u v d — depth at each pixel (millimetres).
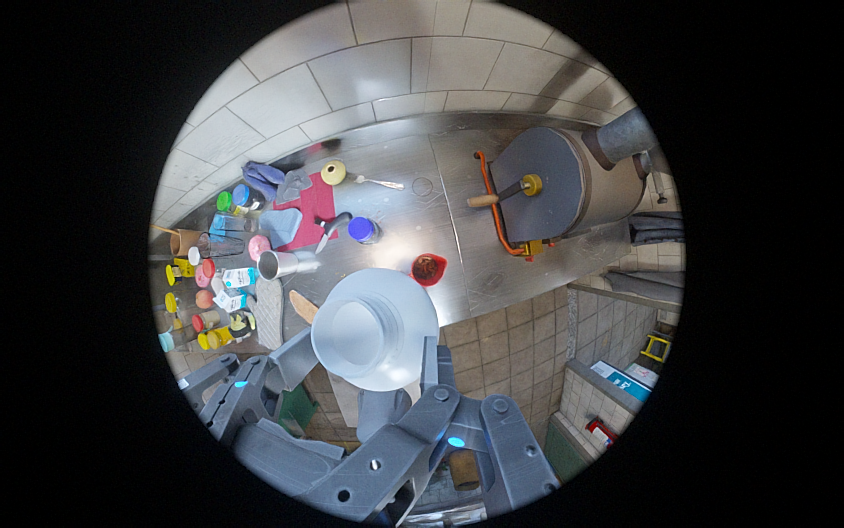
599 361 1531
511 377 1497
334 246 513
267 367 57
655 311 1627
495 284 538
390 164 509
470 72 282
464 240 528
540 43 182
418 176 514
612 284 909
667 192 437
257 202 452
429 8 134
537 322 1480
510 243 531
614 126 149
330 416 1438
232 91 160
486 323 1454
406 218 518
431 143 511
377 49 201
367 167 506
